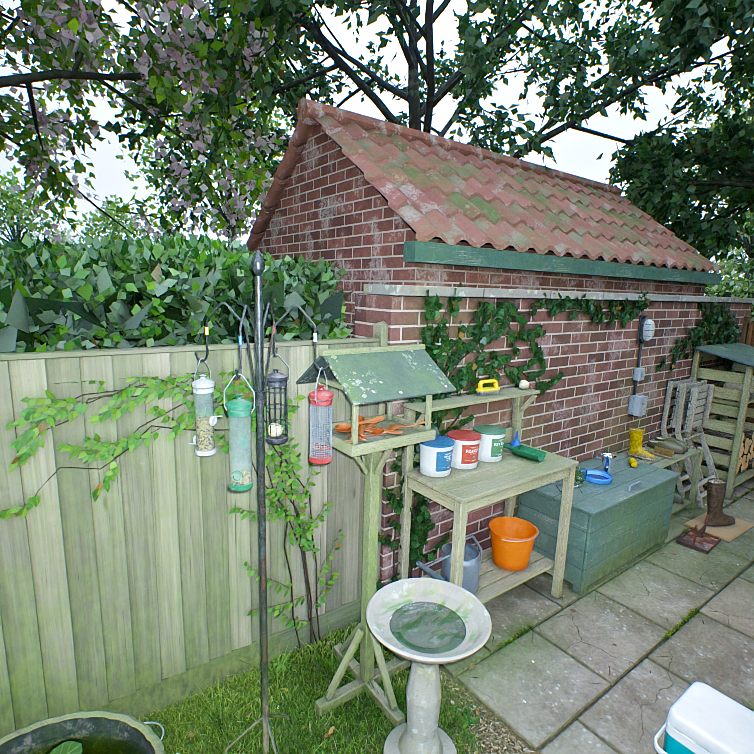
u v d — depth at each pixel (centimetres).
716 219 663.8
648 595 287.7
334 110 354.4
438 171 364.3
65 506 166.4
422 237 266.5
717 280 511.3
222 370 191.0
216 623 207.3
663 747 171.8
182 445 186.6
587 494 297.7
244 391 193.9
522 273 337.0
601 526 284.0
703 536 358.0
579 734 195.1
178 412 183.7
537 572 273.4
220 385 190.5
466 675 224.0
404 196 291.4
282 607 225.7
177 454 186.3
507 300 277.7
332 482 230.9
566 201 458.0
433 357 247.7
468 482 234.5
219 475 196.7
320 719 199.4
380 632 164.1
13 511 154.9
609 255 382.5
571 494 271.2
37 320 169.5
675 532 365.7
